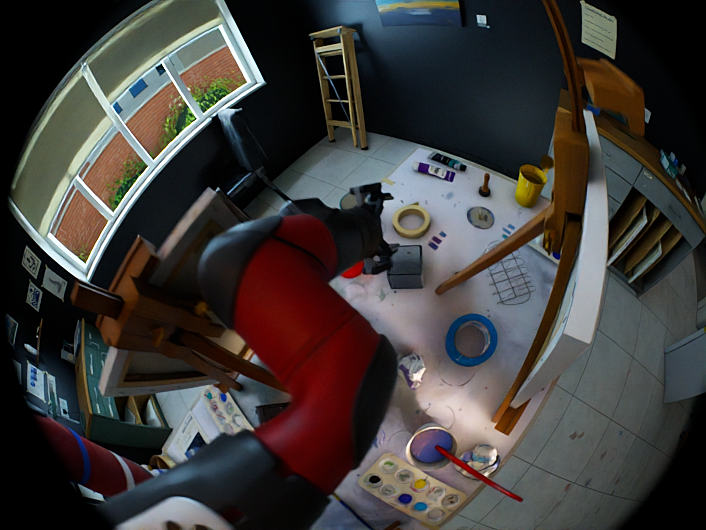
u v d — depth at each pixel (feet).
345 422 0.380
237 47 3.926
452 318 1.749
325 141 7.802
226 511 0.177
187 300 0.736
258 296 0.508
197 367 0.986
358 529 1.026
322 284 0.595
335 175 6.641
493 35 2.453
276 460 0.282
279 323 0.490
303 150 7.612
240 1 2.533
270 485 0.238
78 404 1.663
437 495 1.093
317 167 7.065
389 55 4.349
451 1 2.130
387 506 1.123
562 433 2.445
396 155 6.513
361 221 0.982
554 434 2.504
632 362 2.373
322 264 0.696
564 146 0.363
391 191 2.497
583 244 0.334
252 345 0.521
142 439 2.948
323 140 7.877
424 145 6.484
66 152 1.419
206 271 0.517
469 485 1.083
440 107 4.997
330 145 7.572
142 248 0.531
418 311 1.840
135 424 2.780
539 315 1.562
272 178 7.280
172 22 1.786
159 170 4.098
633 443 1.357
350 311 0.572
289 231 0.672
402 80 4.900
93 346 3.017
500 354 1.523
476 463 1.078
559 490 1.773
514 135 4.229
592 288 0.274
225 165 5.748
